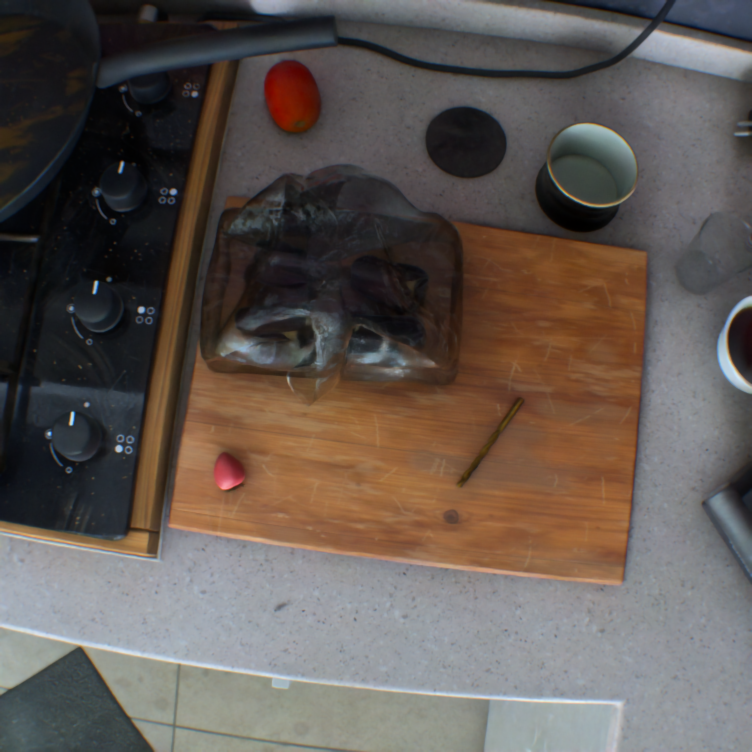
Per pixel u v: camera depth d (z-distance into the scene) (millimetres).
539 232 726
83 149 699
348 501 656
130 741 1466
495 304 689
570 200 665
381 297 667
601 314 688
